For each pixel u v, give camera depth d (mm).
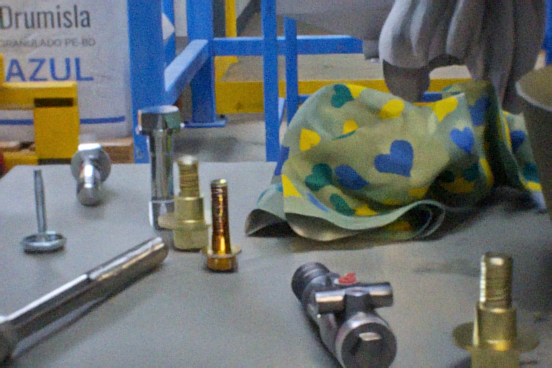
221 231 623
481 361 481
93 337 540
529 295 579
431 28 1228
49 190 805
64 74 3548
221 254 619
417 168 661
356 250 657
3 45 3537
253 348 522
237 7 7103
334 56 6256
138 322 557
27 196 790
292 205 645
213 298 586
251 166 858
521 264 626
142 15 3185
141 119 688
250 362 507
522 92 520
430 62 1366
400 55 1252
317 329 542
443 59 1356
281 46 4470
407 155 659
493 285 475
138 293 596
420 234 675
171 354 518
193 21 4454
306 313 540
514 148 760
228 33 6097
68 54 3535
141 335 541
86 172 777
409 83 1344
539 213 719
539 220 705
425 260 636
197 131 4442
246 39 4473
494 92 713
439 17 1224
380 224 656
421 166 661
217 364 506
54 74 3549
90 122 3580
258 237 686
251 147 4149
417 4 1239
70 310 555
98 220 729
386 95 741
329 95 754
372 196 683
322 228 667
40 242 671
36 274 630
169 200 701
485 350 470
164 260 648
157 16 3186
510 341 478
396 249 657
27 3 3508
